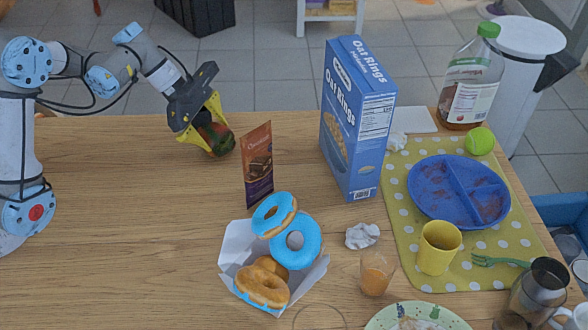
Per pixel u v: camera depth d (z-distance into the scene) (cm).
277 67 270.3
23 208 73.7
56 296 82.3
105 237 91.6
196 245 90.7
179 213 96.2
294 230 81.7
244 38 292.9
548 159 219.5
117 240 91.1
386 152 110.2
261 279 75.5
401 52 284.9
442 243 87.5
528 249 91.2
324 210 97.6
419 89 257.7
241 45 286.8
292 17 313.8
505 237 93.3
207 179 103.2
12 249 88.6
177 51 280.4
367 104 81.1
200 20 284.1
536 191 204.7
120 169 104.9
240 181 103.0
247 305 81.8
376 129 86.1
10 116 69.9
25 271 85.8
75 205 97.2
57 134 112.8
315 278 73.5
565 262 89.7
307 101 247.8
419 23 311.5
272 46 286.7
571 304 83.3
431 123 117.5
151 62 93.4
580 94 257.4
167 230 93.1
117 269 86.5
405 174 105.3
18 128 71.2
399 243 91.6
